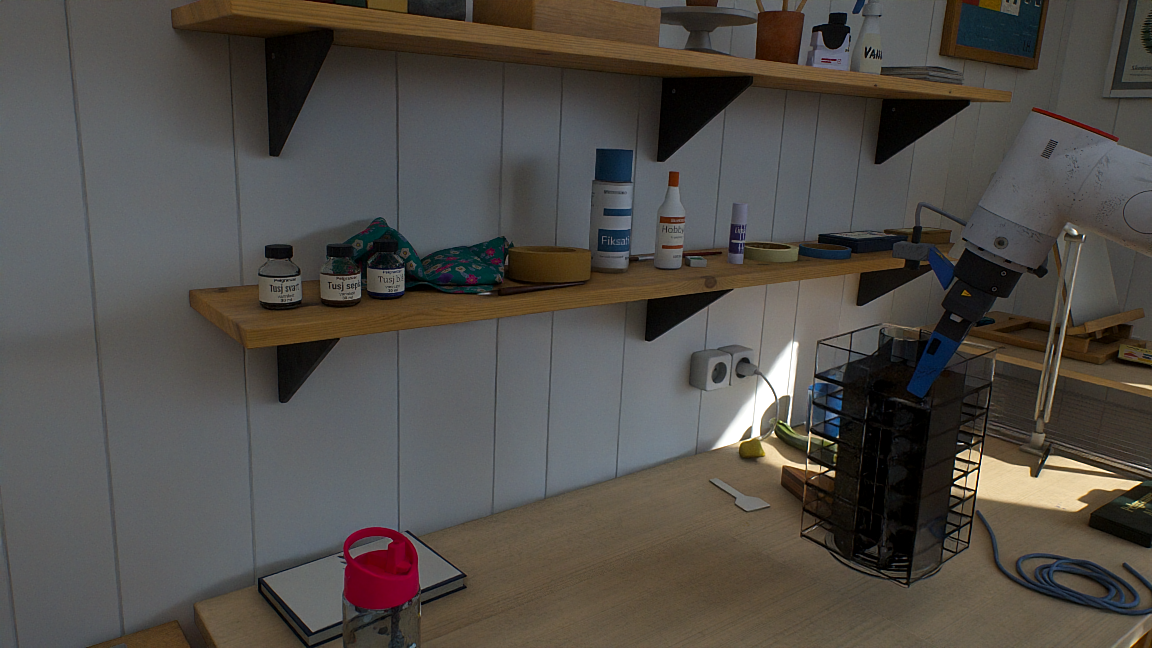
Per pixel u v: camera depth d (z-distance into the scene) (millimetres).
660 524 1249
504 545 1166
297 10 748
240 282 974
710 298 1277
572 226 1261
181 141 903
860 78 1283
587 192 1266
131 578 967
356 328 848
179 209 916
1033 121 786
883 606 1059
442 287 1002
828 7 1524
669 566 1098
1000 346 1758
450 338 1168
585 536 1202
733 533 1232
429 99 1073
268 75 934
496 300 955
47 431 882
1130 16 2006
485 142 1137
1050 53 2088
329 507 1106
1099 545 1251
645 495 1345
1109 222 745
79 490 913
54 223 847
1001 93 1560
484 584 1066
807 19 1495
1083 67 2111
